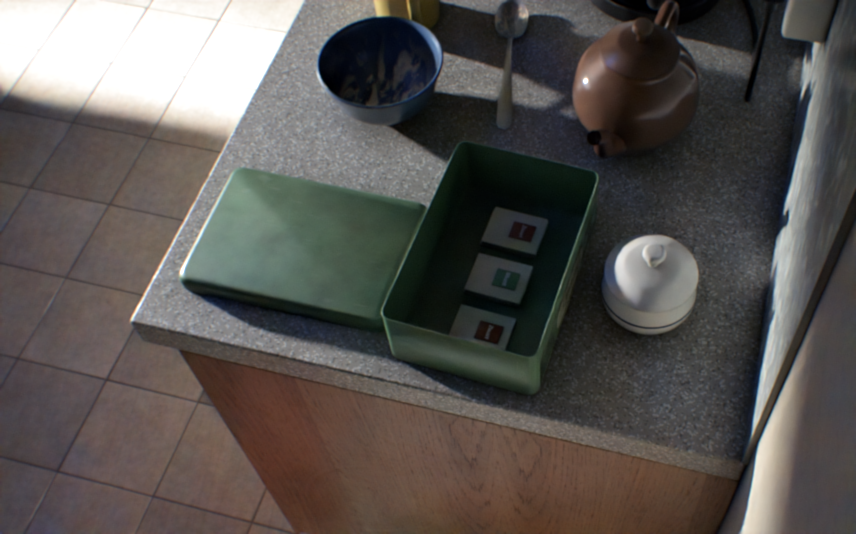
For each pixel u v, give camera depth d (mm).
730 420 914
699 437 906
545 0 1216
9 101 2407
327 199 1039
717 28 1183
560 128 1107
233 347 973
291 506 1375
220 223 1026
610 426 914
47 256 2160
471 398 933
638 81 990
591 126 1035
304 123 1121
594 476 1005
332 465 1187
